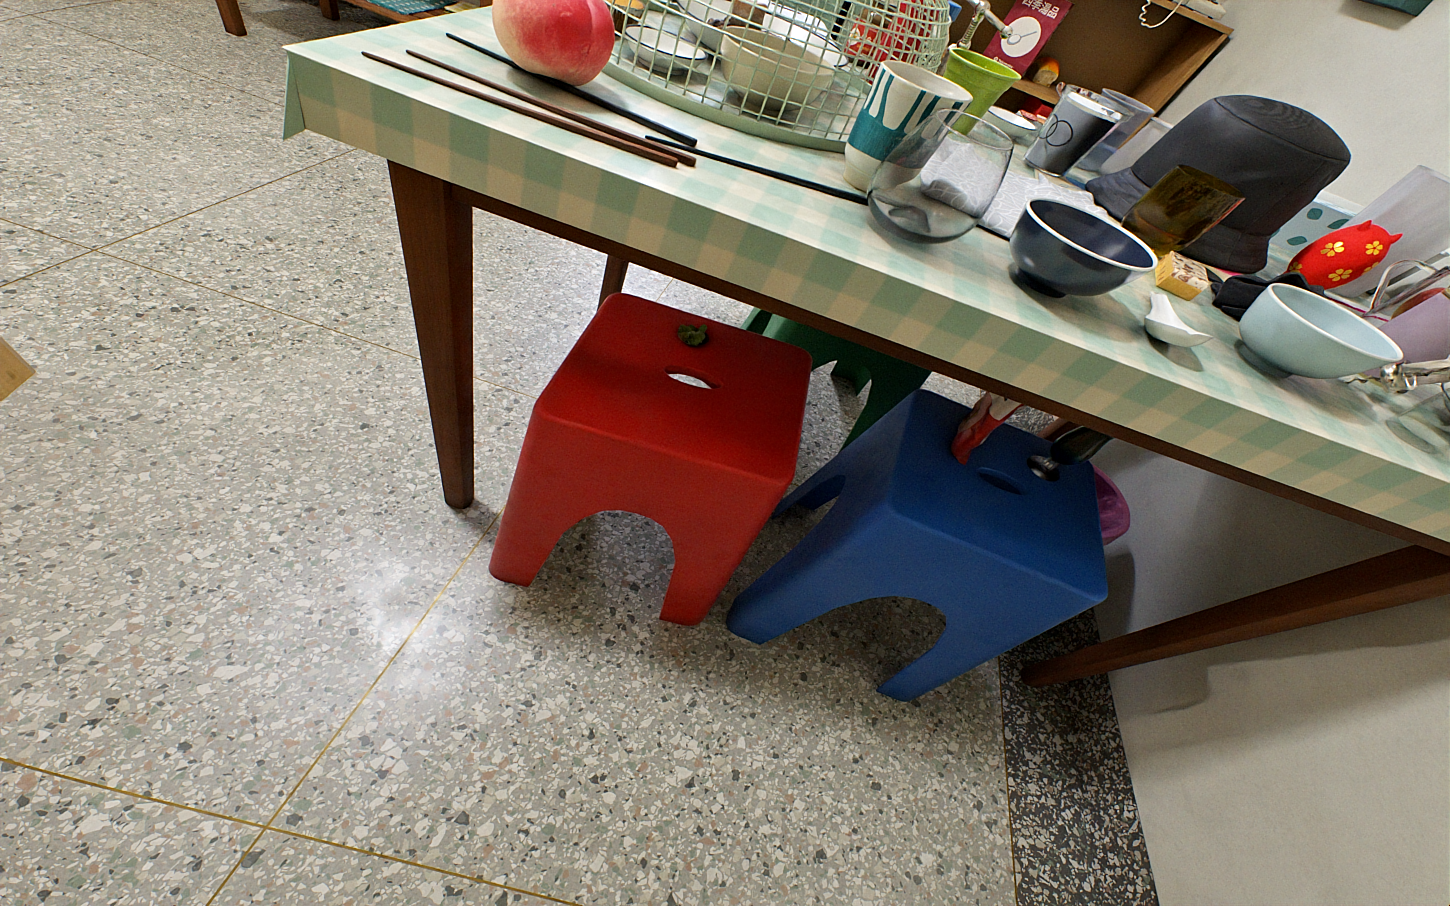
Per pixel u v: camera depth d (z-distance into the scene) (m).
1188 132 0.650
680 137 0.472
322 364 1.098
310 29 2.020
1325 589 0.684
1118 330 0.478
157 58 1.625
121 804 0.635
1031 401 0.537
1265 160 0.611
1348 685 0.706
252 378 1.034
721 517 0.698
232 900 0.611
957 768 0.928
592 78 0.475
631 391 0.662
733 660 0.943
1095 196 0.713
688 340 0.738
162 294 1.100
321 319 1.171
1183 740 0.853
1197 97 1.615
